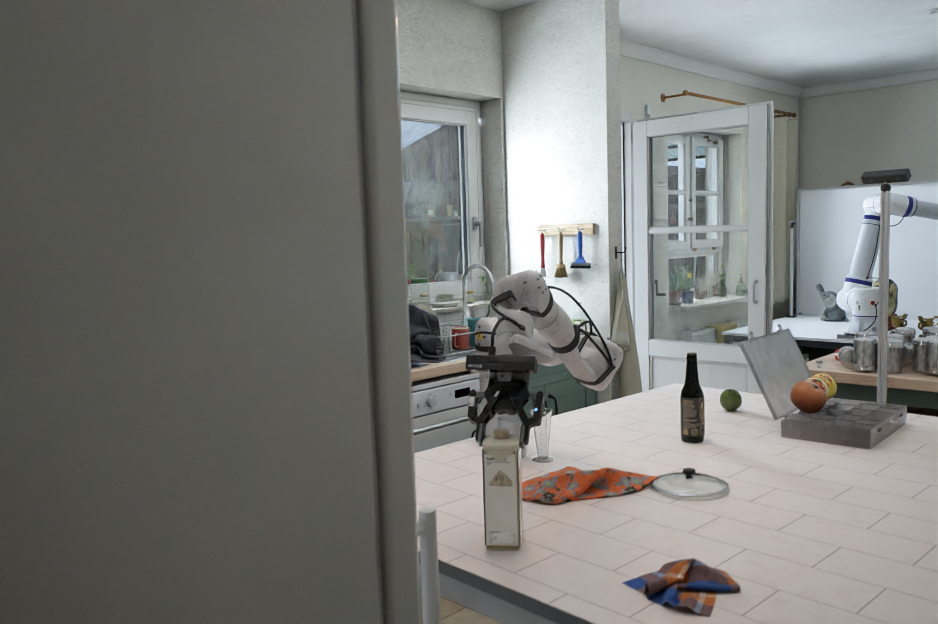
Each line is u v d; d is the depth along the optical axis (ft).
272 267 2.518
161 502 2.294
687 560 4.147
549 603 3.939
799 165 23.291
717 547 4.561
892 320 16.834
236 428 2.454
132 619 2.250
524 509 5.292
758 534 4.734
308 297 2.619
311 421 2.651
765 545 4.568
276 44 2.491
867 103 21.867
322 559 2.709
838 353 9.884
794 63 19.282
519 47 13.757
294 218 2.567
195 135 2.316
